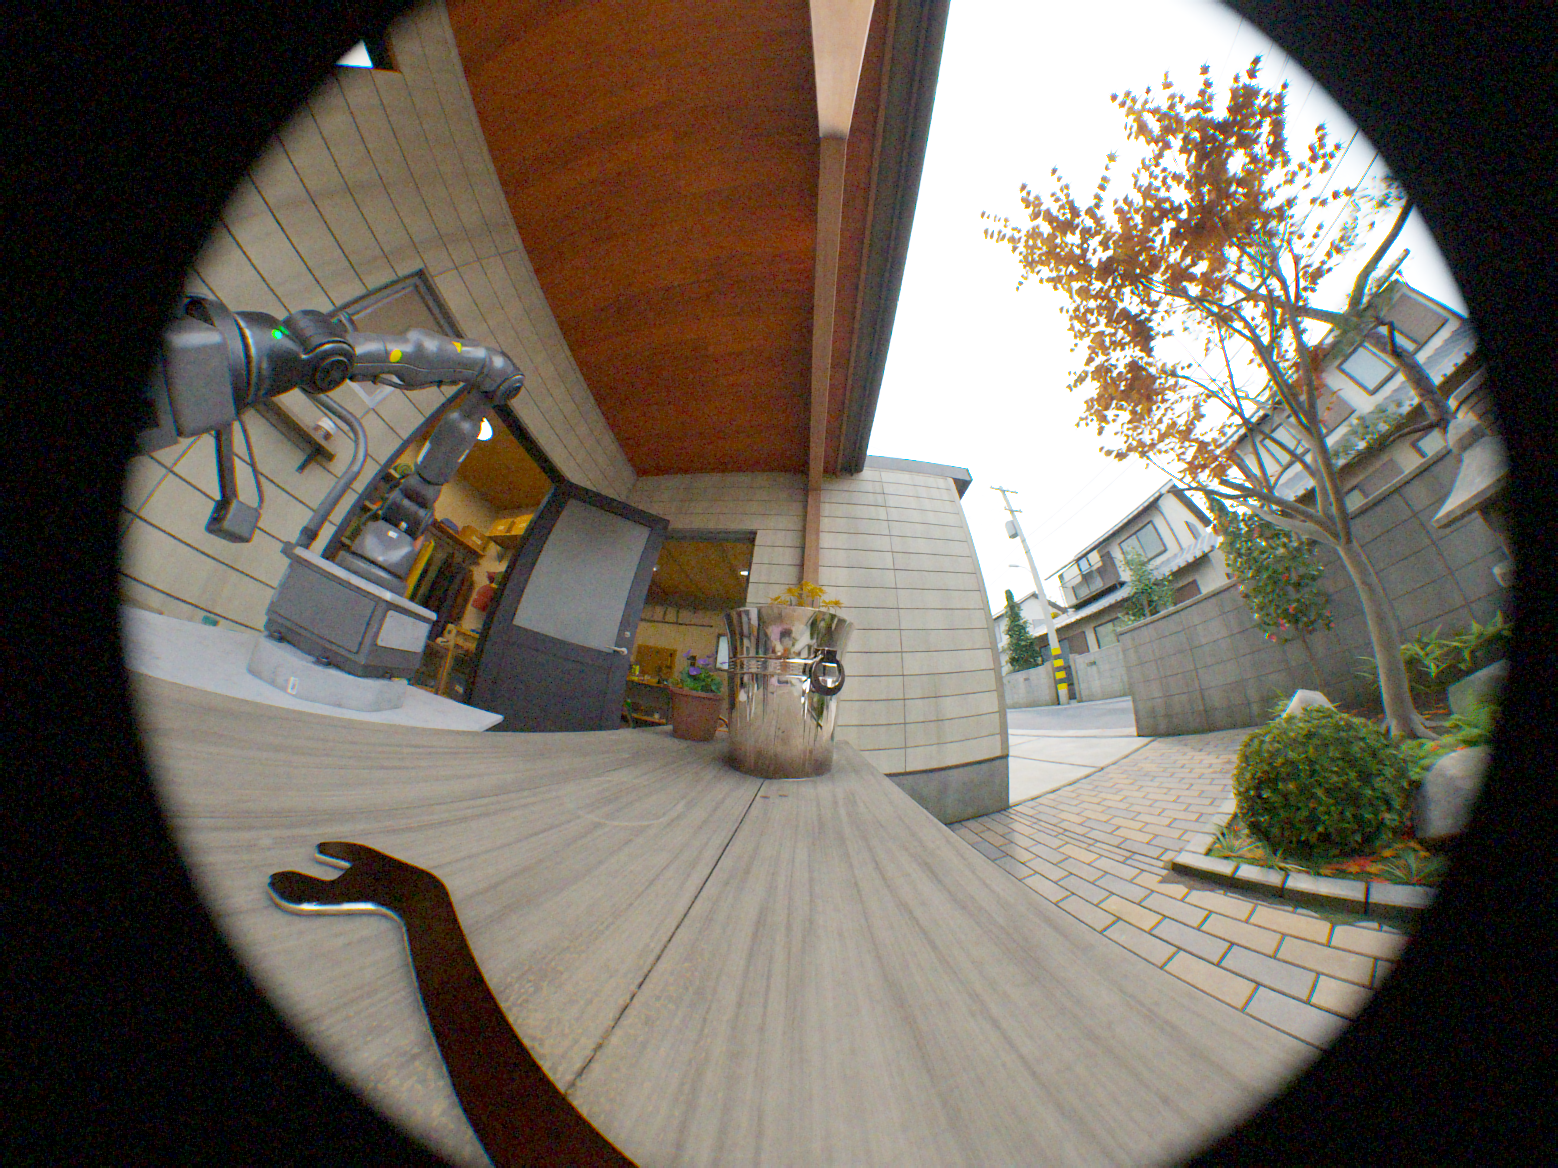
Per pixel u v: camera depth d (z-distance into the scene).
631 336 1.143
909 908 0.061
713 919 0.052
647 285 0.886
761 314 1.151
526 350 0.788
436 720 0.157
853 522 2.105
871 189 0.518
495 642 0.869
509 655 0.913
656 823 0.120
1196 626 1.089
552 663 1.074
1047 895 0.372
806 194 0.566
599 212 0.443
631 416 1.698
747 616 0.342
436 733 0.082
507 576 1.038
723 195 0.536
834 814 0.174
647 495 2.194
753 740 0.286
